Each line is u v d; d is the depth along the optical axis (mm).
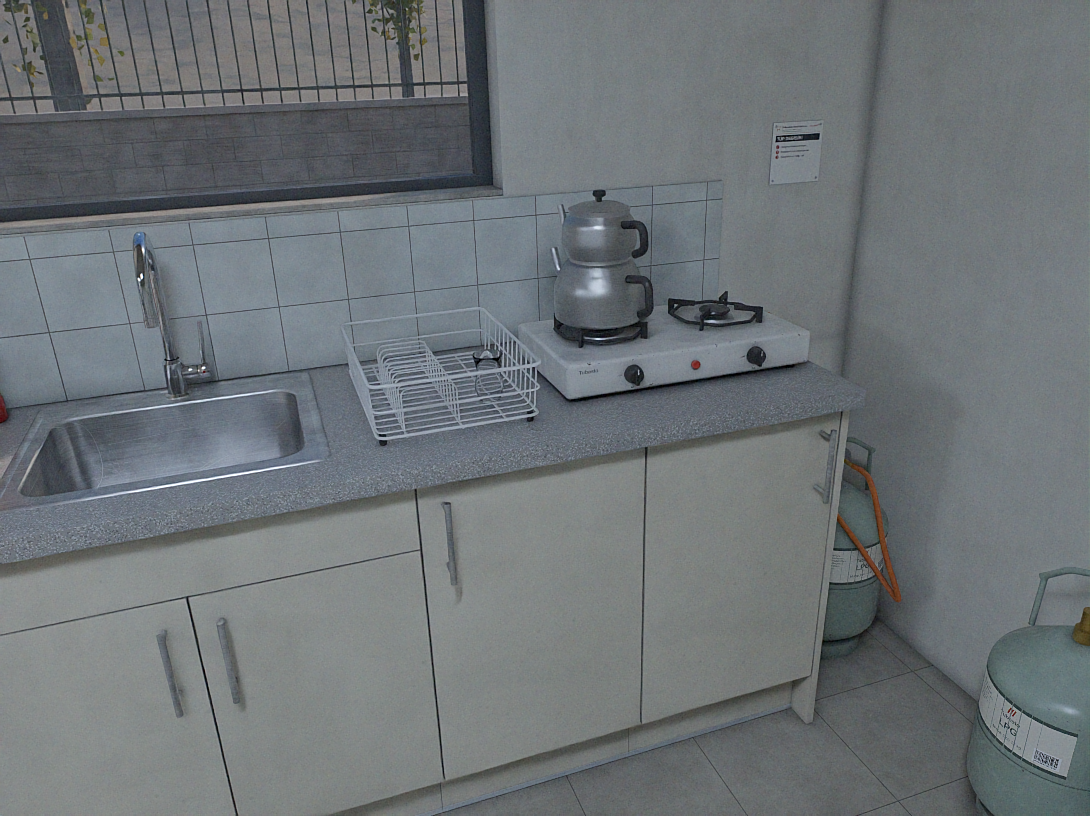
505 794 1901
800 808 1843
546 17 1815
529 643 1693
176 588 1401
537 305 2040
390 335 1944
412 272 1909
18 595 1318
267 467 1434
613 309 1698
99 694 1422
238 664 1490
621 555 1692
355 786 1674
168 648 1434
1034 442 1849
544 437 1525
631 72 1920
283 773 1605
